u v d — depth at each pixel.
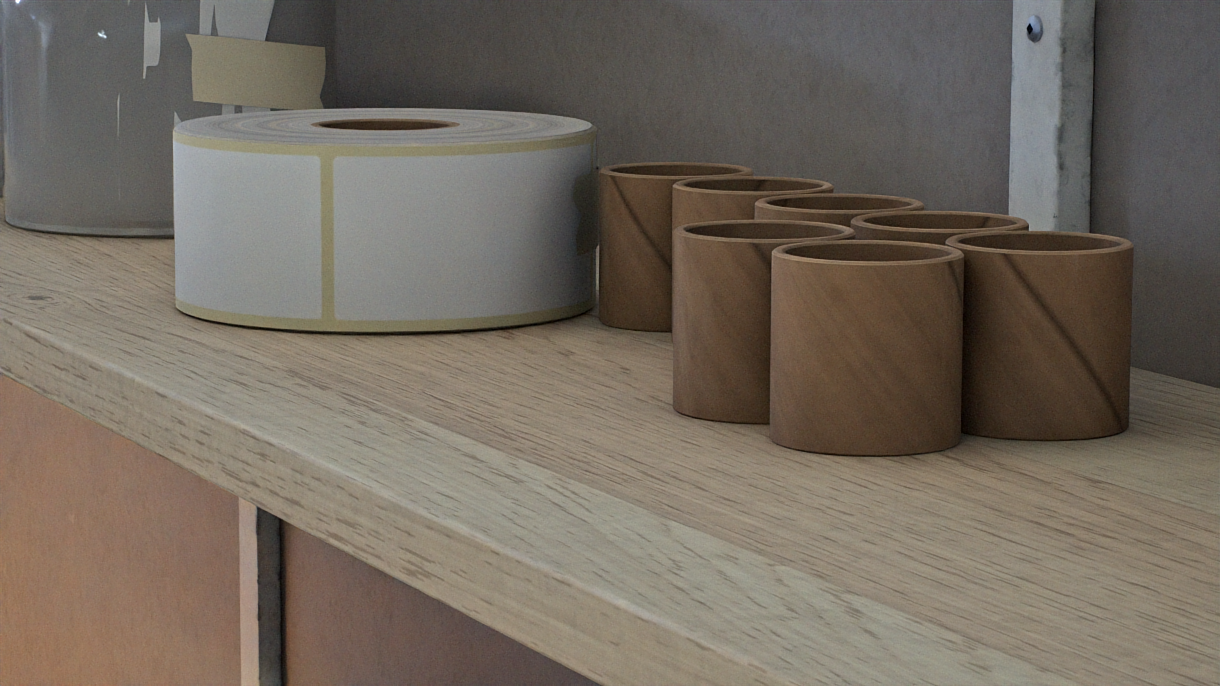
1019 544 0.699
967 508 0.736
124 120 1.220
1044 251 0.813
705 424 0.841
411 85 1.431
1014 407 0.819
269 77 1.232
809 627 0.624
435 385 0.899
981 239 0.850
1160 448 0.810
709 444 0.813
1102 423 0.823
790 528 0.714
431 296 0.989
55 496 1.956
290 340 0.979
